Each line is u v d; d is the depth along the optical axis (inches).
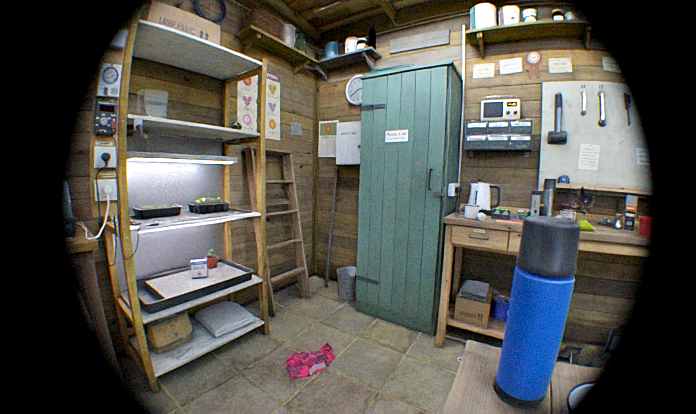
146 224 44.39
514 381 12.51
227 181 72.72
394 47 84.45
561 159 62.39
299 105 97.02
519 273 12.74
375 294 78.66
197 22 48.31
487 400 13.12
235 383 50.15
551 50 61.30
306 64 89.90
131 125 44.48
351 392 50.15
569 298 11.50
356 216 98.81
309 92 100.93
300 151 99.69
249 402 45.62
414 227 70.30
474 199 68.83
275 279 78.38
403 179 70.90
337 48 92.00
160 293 49.90
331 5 73.21
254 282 64.30
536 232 11.90
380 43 87.72
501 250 56.23
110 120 34.93
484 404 12.85
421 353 63.10
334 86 99.48
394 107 70.61
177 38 44.78
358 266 81.17
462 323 65.83
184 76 60.92
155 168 57.34
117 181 37.85
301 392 49.47
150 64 53.44
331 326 74.51
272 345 64.20
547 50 61.85
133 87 51.16
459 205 71.51
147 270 57.15
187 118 63.13
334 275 107.01
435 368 57.48
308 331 71.47
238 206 78.87
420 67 65.36
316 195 108.34
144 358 42.01
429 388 51.30
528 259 12.23
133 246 54.24
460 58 74.38
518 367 12.38
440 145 64.89
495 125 66.21
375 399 48.39
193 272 58.54
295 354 61.15
